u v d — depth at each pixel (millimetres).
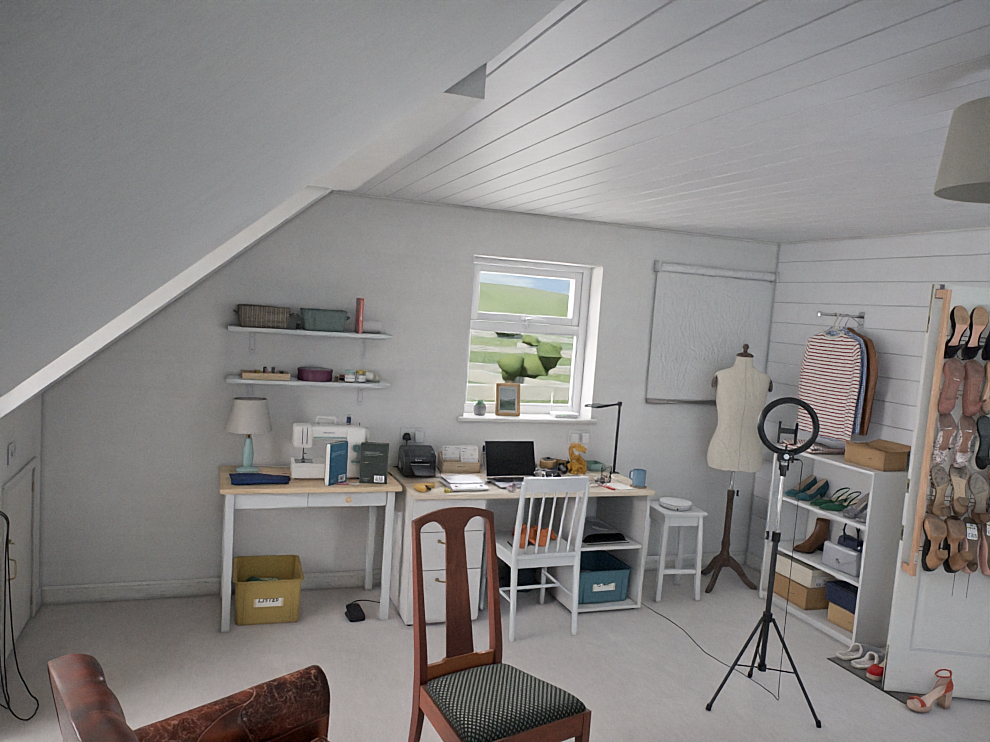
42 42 163
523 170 3338
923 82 1808
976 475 3583
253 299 4339
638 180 3382
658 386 5269
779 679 3591
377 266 4553
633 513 4727
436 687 2612
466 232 4712
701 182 3322
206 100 311
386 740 3098
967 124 1749
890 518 4273
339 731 3138
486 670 2739
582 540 4594
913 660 3793
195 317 4247
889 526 4278
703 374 5381
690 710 3508
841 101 2004
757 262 5453
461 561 2819
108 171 314
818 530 4846
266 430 4228
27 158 230
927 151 2478
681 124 2358
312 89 464
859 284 4801
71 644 3717
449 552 2793
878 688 3852
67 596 4177
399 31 476
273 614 4099
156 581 4331
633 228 5093
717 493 5565
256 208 1231
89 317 1053
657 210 4286
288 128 562
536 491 4034
